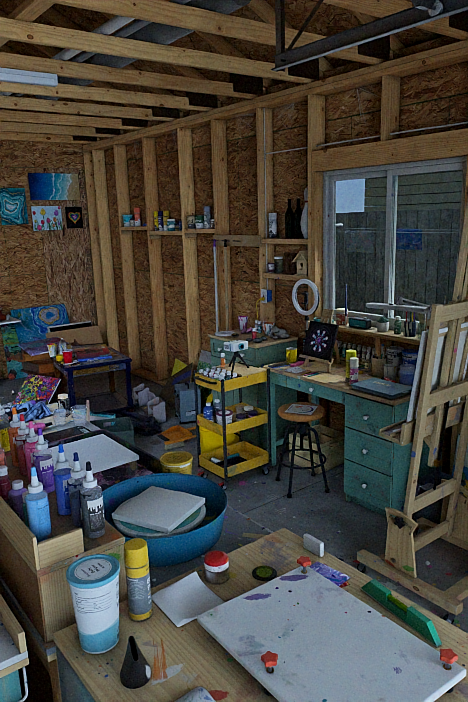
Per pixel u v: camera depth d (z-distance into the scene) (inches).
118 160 257.46
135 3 103.71
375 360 148.99
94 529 56.00
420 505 110.55
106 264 285.07
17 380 272.60
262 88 182.22
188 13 110.28
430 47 138.11
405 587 113.47
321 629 47.28
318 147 167.01
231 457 165.65
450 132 131.79
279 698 40.86
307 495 151.87
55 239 279.63
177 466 78.74
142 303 270.05
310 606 50.14
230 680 44.68
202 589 55.55
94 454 87.74
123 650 48.17
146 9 105.13
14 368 274.43
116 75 153.13
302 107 172.90
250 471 167.26
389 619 48.23
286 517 141.19
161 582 61.54
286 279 182.50
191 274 228.41
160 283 251.37
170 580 57.27
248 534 70.22
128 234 266.10
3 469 63.88
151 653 47.73
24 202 267.41
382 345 150.86
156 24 129.46
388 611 51.78
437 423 108.41
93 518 55.74
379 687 41.23
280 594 51.89
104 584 46.19
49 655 52.77
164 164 236.42
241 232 204.81
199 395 206.55
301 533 133.90
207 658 46.98
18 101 184.54
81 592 46.14
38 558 51.36
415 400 104.26
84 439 93.90
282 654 44.69
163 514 68.10
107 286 287.26
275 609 49.90
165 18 107.63
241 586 55.97
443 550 125.35
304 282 163.70
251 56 175.61
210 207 213.12
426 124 142.17
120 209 261.76
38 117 212.06
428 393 101.61
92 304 296.51
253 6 147.31
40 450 67.91
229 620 48.71
